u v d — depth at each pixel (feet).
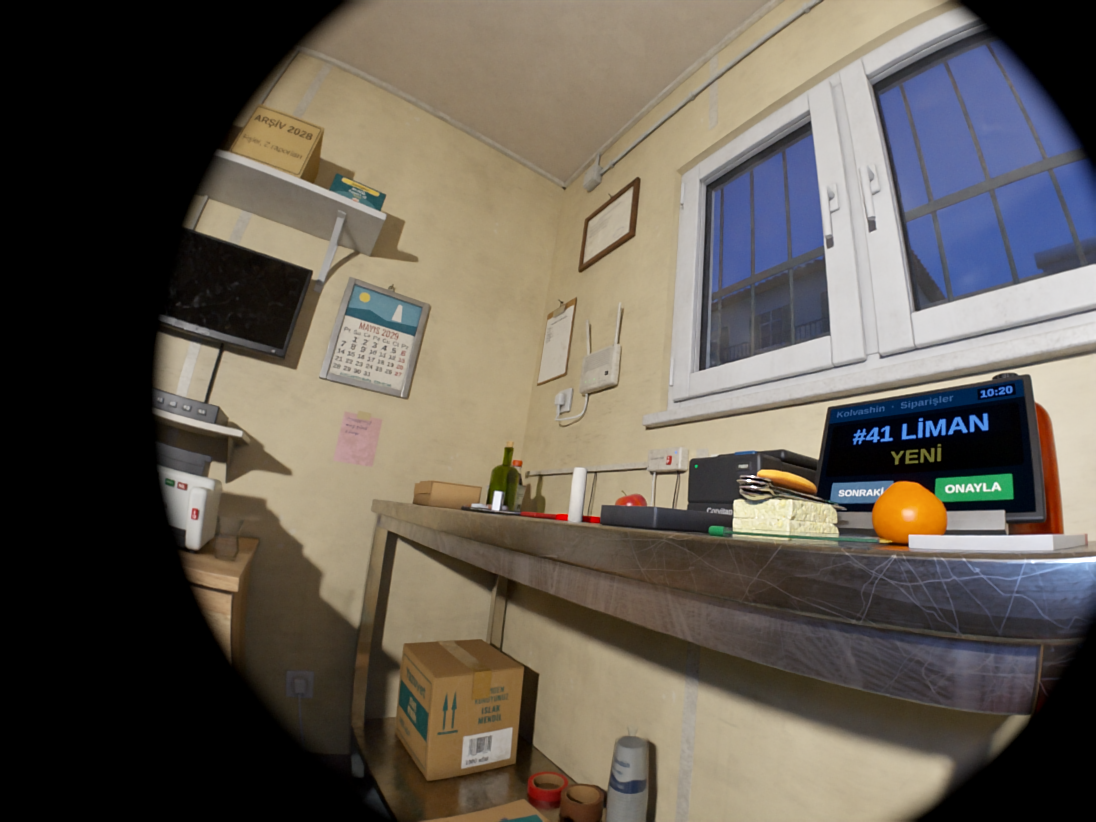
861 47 3.014
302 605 3.735
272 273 3.785
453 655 3.754
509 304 5.842
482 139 5.866
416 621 4.421
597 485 4.179
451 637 4.630
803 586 0.795
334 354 4.304
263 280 3.723
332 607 3.913
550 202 6.584
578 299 5.465
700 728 2.664
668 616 1.116
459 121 5.638
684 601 1.090
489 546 2.034
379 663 4.086
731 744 2.471
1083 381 1.654
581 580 1.432
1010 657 0.574
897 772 1.775
